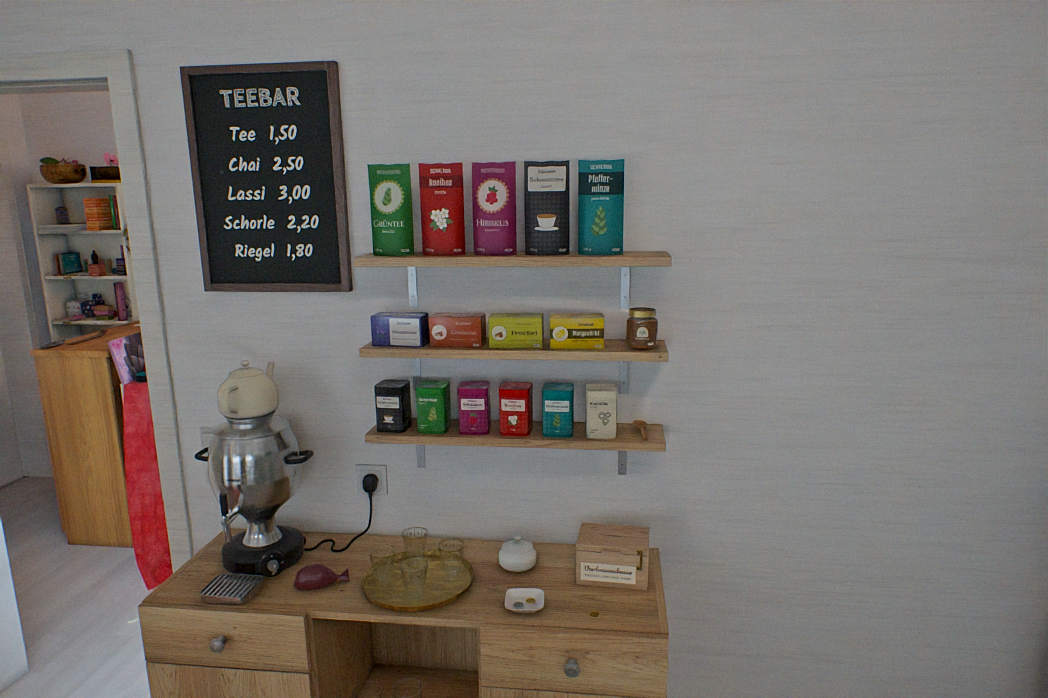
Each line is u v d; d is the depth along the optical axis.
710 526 1.908
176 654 1.707
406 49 1.740
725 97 1.674
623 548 1.708
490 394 1.904
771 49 1.640
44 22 1.836
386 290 1.878
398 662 2.092
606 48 1.683
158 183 1.892
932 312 1.721
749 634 1.962
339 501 2.029
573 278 1.810
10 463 4.726
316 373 1.953
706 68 1.665
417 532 1.859
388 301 1.883
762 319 1.774
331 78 1.752
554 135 1.740
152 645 1.710
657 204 1.745
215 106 1.811
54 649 2.978
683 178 1.725
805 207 1.705
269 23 1.766
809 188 1.694
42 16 1.833
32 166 4.588
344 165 1.816
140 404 3.647
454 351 1.734
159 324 1.963
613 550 1.710
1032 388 1.730
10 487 4.648
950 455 1.789
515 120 1.744
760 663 1.977
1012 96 1.600
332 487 2.023
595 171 1.663
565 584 1.753
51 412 3.705
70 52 1.830
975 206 1.658
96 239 4.622
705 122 1.691
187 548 2.109
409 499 2.001
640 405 1.860
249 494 1.740
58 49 1.847
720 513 1.897
